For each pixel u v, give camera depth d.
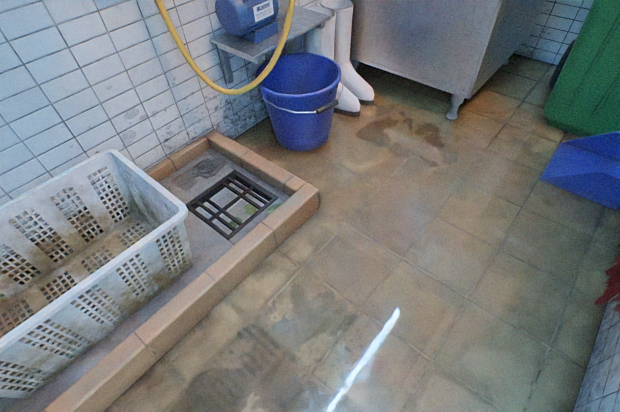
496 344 0.833
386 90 1.575
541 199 1.125
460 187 1.171
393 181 1.199
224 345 0.852
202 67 1.121
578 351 0.816
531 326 0.858
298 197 1.036
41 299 0.890
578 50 1.147
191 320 0.857
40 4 0.746
